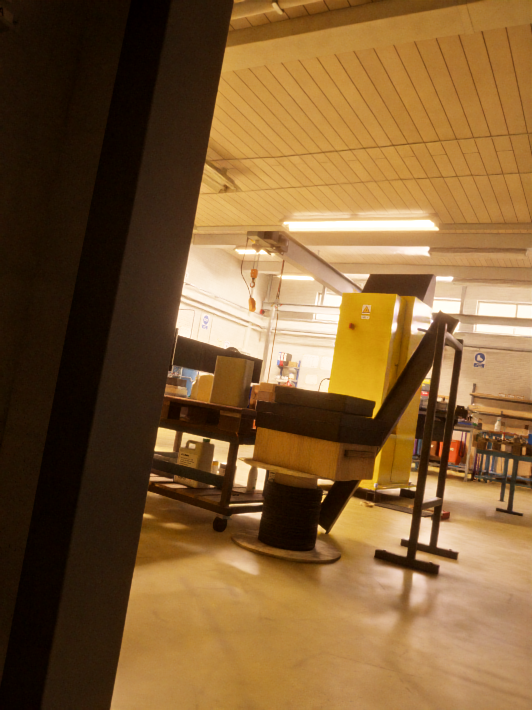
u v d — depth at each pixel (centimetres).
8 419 77.5
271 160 476.7
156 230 75.4
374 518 435.3
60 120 80.5
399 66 324.5
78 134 79.7
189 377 1176.2
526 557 374.0
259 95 379.1
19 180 75.9
